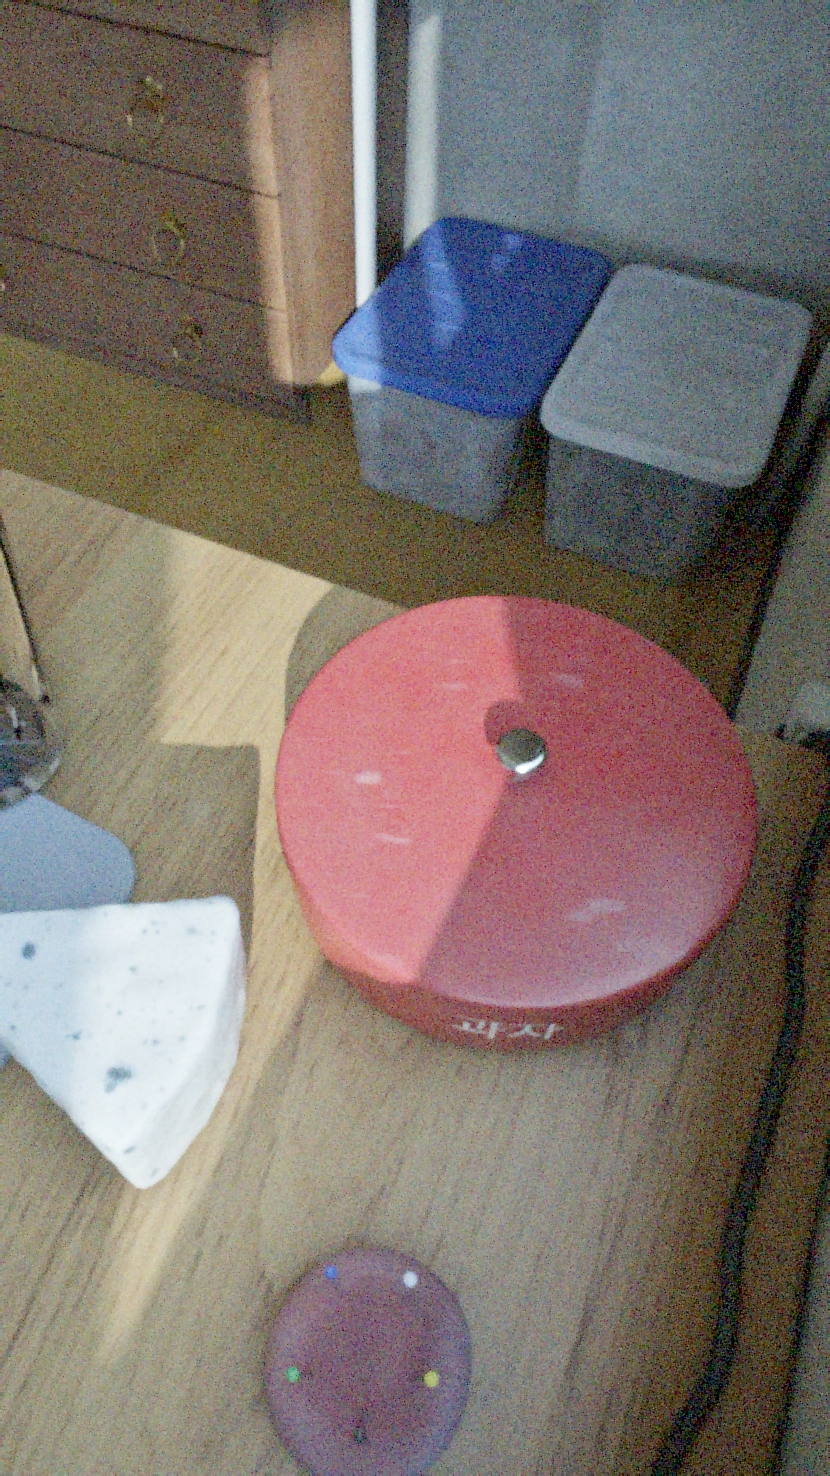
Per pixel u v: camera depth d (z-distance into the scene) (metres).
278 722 0.452
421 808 0.360
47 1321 0.313
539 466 1.657
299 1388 0.276
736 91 1.409
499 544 1.544
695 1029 0.375
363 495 1.599
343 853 0.349
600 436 1.307
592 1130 0.352
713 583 1.511
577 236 1.666
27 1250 0.324
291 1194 0.337
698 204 1.548
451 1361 0.283
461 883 0.343
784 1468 0.299
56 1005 0.302
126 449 1.645
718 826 0.361
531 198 1.648
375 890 0.341
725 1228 0.332
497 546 1.541
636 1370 0.310
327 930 0.345
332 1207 0.335
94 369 1.771
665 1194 0.341
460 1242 0.330
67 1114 0.349
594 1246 0.331
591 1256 0.329
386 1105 0.355
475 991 0.322
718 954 0.393
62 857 0.404
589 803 0.363
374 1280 0.294
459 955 0.328
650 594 1.493
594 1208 0.337
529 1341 0.314
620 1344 0.314
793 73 1.365
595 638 0.413
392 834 0.354
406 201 1.744
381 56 1.466
